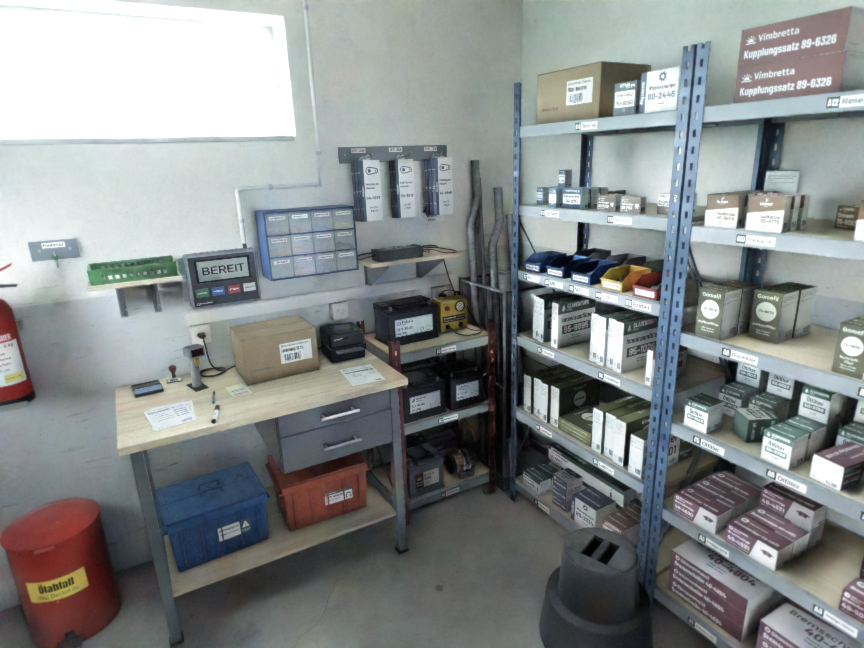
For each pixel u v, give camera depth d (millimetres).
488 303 3265
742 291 1782
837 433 1765
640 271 2121
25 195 2062
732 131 2058
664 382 1977
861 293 1784
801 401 1766
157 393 2285
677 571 2117
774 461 1687
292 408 2120
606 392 2863
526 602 2301
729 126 2064
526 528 2758
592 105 2117
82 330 2259
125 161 2193
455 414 2790
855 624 1544
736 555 1834
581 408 2659
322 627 2214
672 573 2140
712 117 1646
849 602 1565
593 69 2082
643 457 2153
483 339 2765
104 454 2413
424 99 2759
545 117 2345
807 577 1717
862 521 1478
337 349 2539
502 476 3053
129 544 2559
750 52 1569
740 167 2055
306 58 2437
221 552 2293
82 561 2135
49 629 2126
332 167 2610
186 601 2372
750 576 1975
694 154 1713
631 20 2352
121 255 2264
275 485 2428
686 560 2070
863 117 1698
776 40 1505
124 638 2196
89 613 2186
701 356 2338
